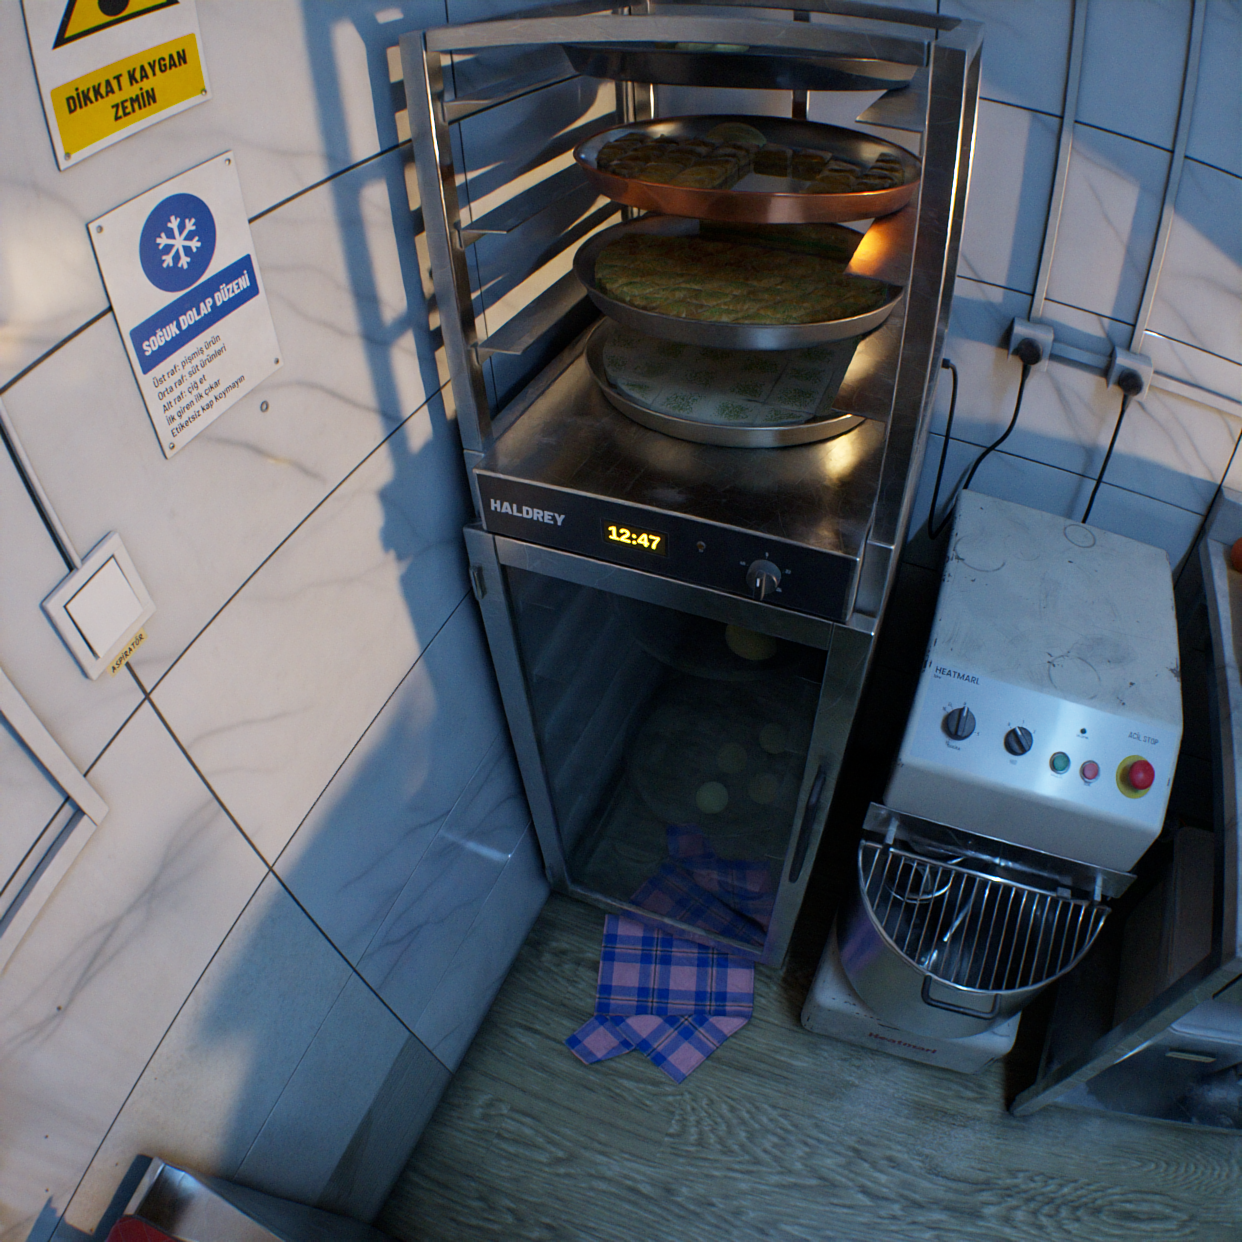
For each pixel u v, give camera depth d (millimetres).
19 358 422
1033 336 1119
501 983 1663
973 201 1045
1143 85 790
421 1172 1387
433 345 887
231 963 809
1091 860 1054
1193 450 1150
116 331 495
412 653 1037
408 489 931
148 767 648
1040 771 1021
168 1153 725
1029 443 1294
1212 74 721
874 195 716
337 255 692
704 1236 1297
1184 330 1022
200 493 633
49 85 342
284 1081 947
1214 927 920
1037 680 1052
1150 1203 1205
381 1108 1248
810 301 844
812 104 1033
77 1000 588
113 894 625
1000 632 1113
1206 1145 1262
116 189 441
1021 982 1319
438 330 887
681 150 828
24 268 397
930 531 1415
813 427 907
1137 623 1115
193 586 655
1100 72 809
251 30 478
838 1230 1284
